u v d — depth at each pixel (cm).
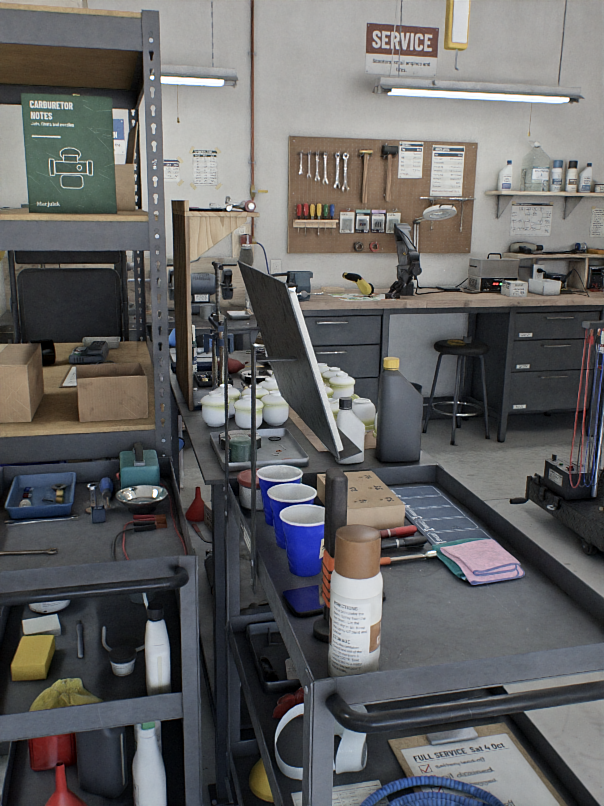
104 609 181.7
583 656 103.8
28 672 154.1
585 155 520.9
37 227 176.3
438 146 493.3
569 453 472.7
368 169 486.6
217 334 232.2
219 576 179.5
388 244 501.6
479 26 483.3
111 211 196.8
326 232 490.2
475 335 526.5
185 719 144.4
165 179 462.0
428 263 513.7
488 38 486.4
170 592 190.0
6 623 174.6
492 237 519.8
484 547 137.1
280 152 473.8
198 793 149.1
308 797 98.5
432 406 501.5
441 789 127.0
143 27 171.1
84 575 133.3
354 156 482.6
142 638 170.0
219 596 180.7
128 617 178.4
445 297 467.8
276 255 488.7
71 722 139.5
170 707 143.5
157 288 185.6
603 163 525.4
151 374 249.6
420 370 531.3
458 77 488.0
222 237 216.9
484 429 520.2
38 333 303.1
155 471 174.9
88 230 179.0
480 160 504.7
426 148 492.0
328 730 96.6
